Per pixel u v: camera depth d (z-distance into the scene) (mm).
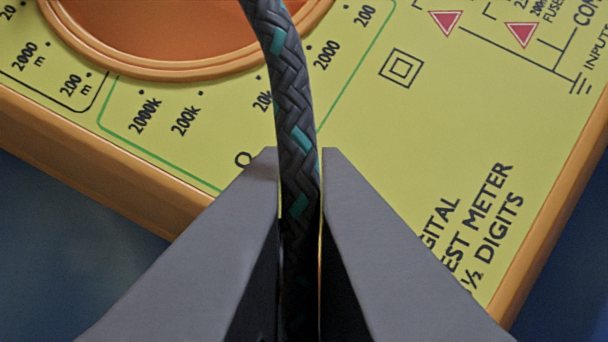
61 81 163
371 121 158
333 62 161
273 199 113
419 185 154
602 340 170
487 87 158
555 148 155
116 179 161
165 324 92
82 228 181
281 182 117
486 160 155
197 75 161
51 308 177
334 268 106
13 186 184
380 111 158
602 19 161
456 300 95
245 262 101
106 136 159
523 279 149
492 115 157
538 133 155
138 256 179
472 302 95
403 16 163
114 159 158
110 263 179
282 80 116
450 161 155
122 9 174
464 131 156
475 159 155
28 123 162
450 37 161
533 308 172
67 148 161
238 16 172
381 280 98
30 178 184
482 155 155
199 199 155
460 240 151
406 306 95
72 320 176
